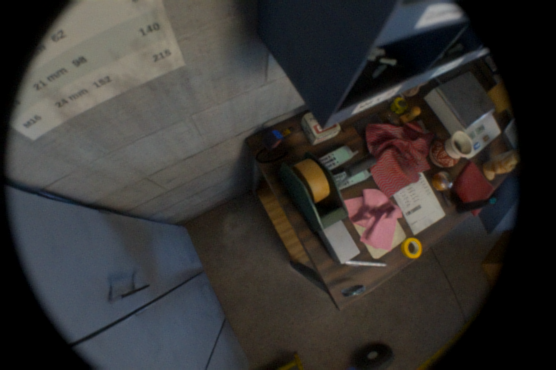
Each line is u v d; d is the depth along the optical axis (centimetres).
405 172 71.8
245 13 35.0
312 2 22.4
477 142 74.4
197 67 40.2
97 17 23.6
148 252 79.3
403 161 68.8
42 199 41.2
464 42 37.2
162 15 28.0
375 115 80.8
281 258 150.9
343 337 137.3
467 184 74.2
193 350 71.8
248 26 37.3
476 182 74.6
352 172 47.4
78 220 50.4
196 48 36.3
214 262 148.7
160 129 51.4
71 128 37.3
